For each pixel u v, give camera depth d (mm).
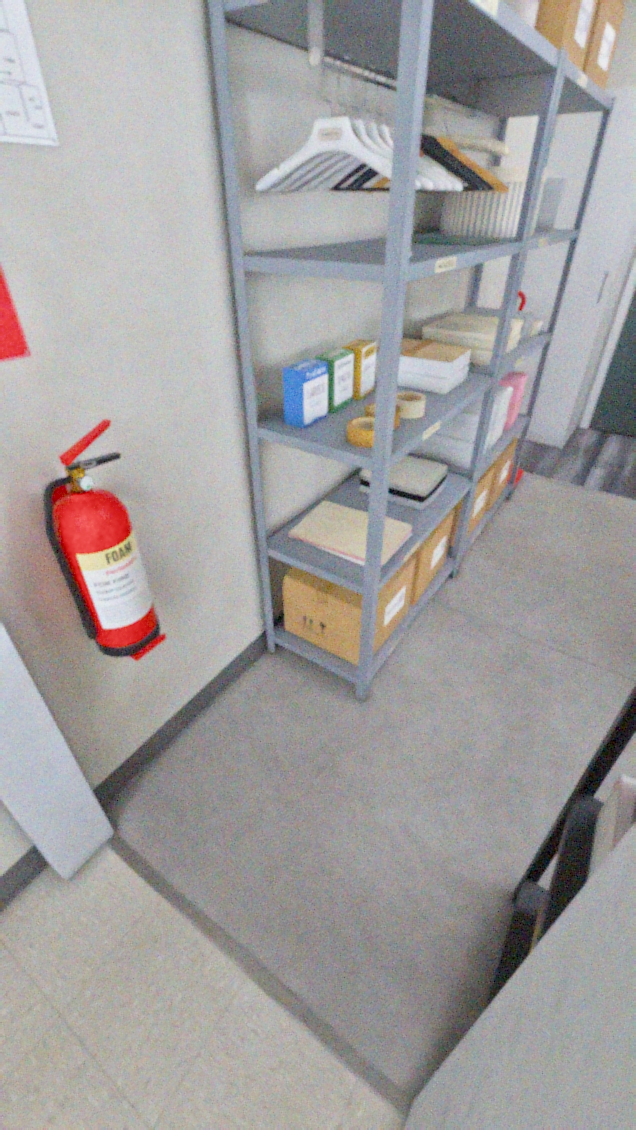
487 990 1135
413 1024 1088
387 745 1644
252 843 1393
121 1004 1114
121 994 1128
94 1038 1069
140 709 1470
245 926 1234
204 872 1333
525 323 2179
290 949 1196
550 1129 233
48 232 846
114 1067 1033
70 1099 996
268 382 1462
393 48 1146
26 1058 1044
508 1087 333
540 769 1575
